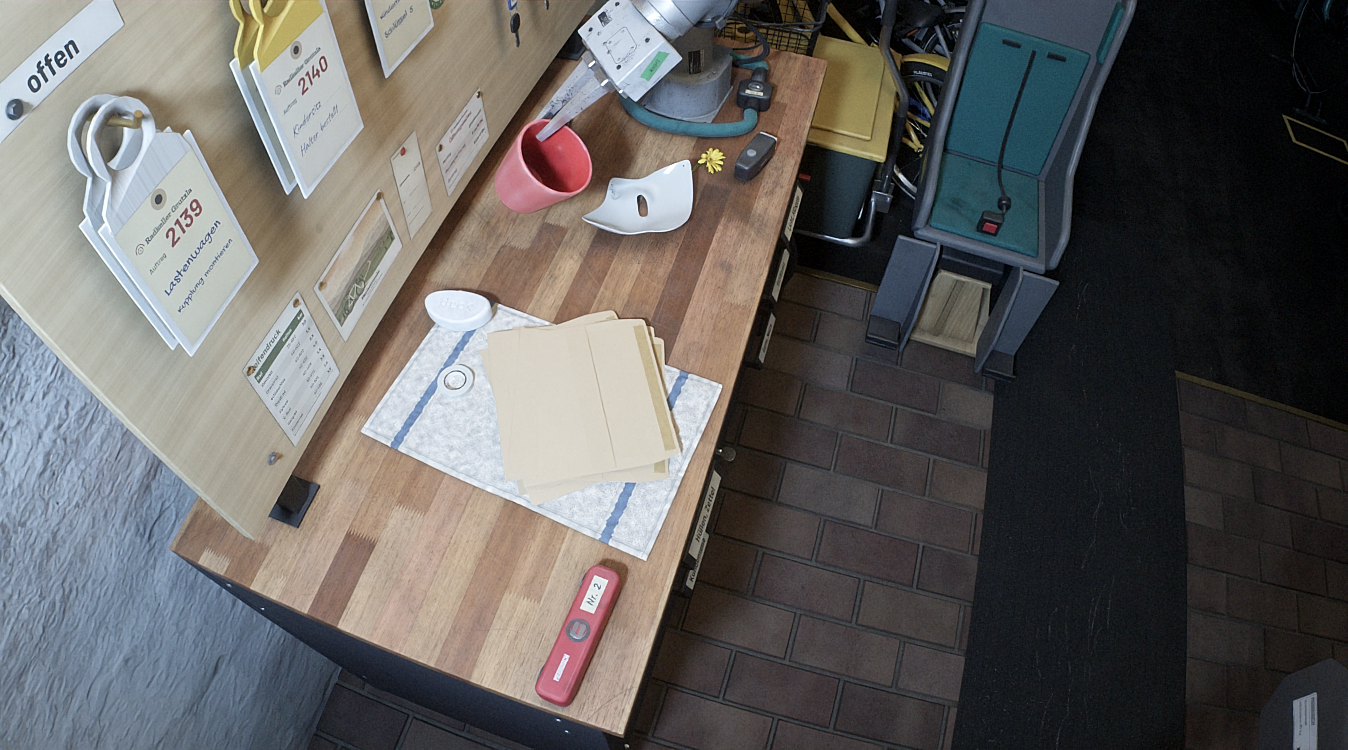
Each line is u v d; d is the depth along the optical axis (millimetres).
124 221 467
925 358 2055
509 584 850
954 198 1776
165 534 936
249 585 833
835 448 1907
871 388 1998
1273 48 3192
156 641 946
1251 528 1767
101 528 791
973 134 1814
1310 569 1693
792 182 1215
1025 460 1878
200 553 851
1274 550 1729
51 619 723
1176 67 2972
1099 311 2157
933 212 1749
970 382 2014
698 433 958
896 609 1672
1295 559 1711
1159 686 1544
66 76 415
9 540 631
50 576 710
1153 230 2372
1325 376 2050
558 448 921
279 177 657
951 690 1567
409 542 873
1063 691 1550
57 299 459
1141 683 1551
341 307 840
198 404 640
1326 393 2013
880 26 2472
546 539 881
